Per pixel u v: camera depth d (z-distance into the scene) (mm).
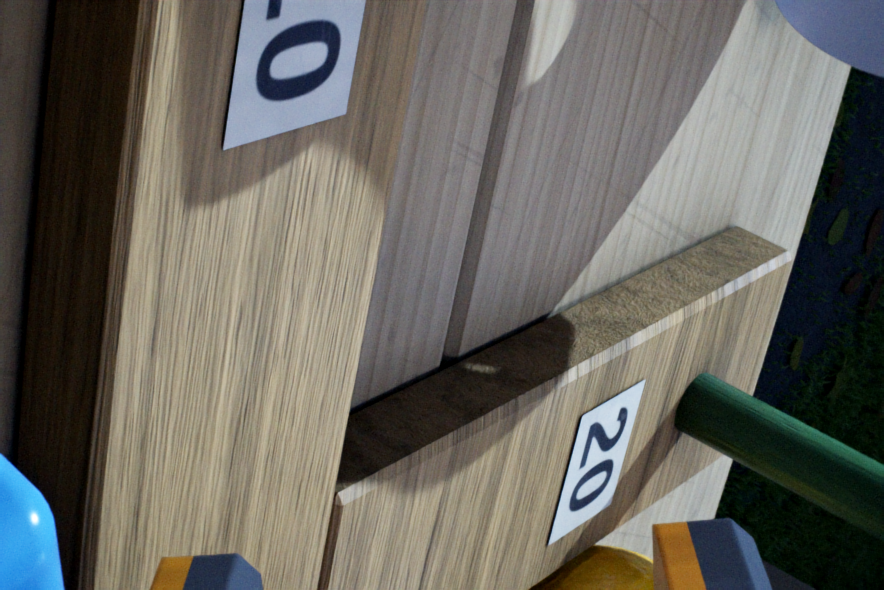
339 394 340
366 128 309
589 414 439
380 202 323
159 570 156
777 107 512
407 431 386
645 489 494
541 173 414
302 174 300
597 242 454
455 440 389
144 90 260
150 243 275
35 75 270
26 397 296
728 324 491
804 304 2965
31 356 292
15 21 262
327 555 366
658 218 478
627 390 451
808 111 533
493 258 413
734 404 480
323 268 317
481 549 423
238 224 292
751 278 492
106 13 258
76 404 287
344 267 323
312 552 358
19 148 274
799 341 3006
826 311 3077
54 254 281
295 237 306
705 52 458
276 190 296
